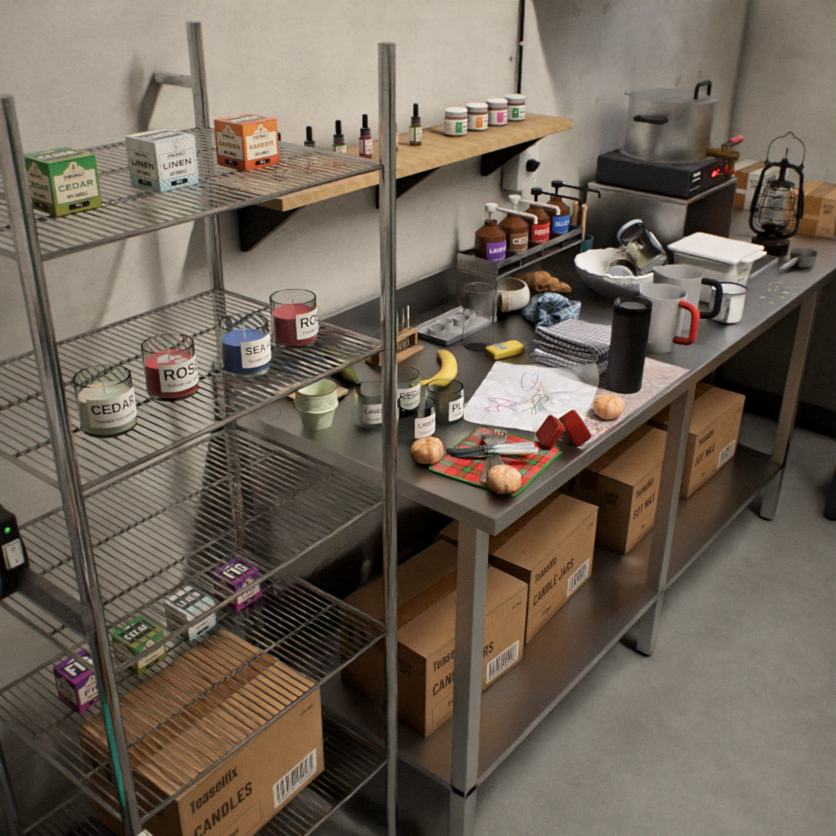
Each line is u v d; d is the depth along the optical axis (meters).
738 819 2.191
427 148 2.052
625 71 2.893
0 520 1.237
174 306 1.681
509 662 2.271
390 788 1.980
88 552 1.181
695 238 2.553
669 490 2.417
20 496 1.694
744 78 3.524
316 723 1.846
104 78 1.583
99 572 1.884
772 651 2.688
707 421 2.928
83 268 1.657
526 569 2.269
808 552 3.104
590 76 2.748
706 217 2.946
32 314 1.035
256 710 1.753
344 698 2.202
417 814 2.195
